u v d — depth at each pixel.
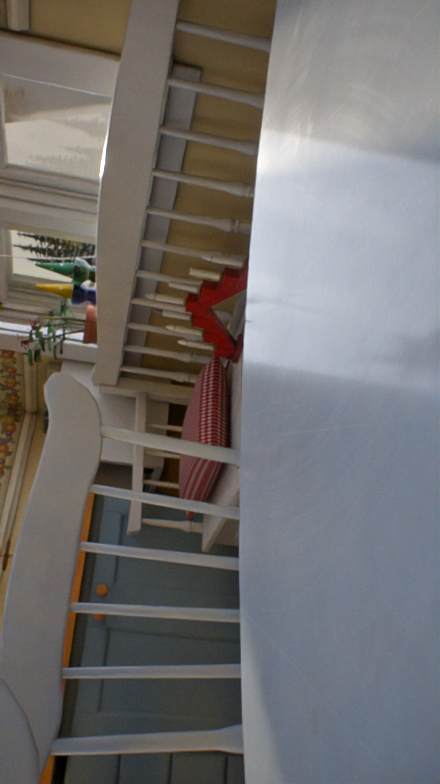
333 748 0.170
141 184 1.616
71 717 1.869
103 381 2.346
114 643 1.984
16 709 0.387
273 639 0.235
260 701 0.239
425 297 0.157
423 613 0.136
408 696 0.137
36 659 0.917
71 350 2.416
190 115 1.602
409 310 0.164
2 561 2.462
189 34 1.455
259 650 0.250
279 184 0.342
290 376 0.265
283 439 0.261
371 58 0.224
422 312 0.157
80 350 2.414
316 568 0.202
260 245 0.368
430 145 0.167
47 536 0.998
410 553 0.145
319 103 0.285
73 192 2.032
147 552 0.998
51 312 2.362
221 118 1.624
